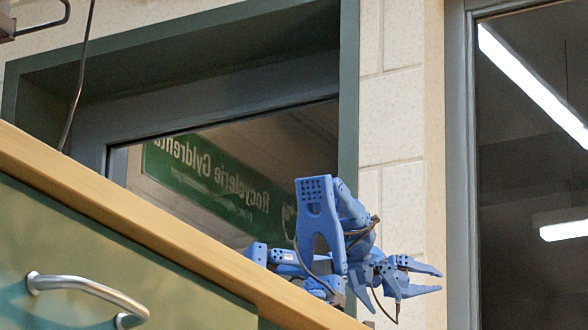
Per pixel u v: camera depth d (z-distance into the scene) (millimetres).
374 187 3522
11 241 1417
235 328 1704
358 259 2562
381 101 3588
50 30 4167
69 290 1475
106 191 1512
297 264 2702
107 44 4042
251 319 1734
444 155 3573
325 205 2384
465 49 3642
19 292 1414
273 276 1746
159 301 1593
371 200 3515
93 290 1435
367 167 3553
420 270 2800
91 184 1494
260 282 1721
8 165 1416
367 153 3560
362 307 3436
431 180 3493
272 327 1806
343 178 3560
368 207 3513
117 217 1525
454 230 3499
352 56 3658
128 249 1564
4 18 1805
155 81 4175
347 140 3588
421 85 3550
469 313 3418
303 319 1796
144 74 4139
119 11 4070
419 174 3477
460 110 3592
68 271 1478
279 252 2706
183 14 3961
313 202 2389
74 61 4082
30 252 1436
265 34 3922
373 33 3660
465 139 3561
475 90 3616
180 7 3973
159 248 1599
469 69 3628
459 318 3423
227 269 1669
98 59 4068
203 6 3937
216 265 1653
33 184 1455
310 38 3935
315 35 3920
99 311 1508
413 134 3517
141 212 1555
